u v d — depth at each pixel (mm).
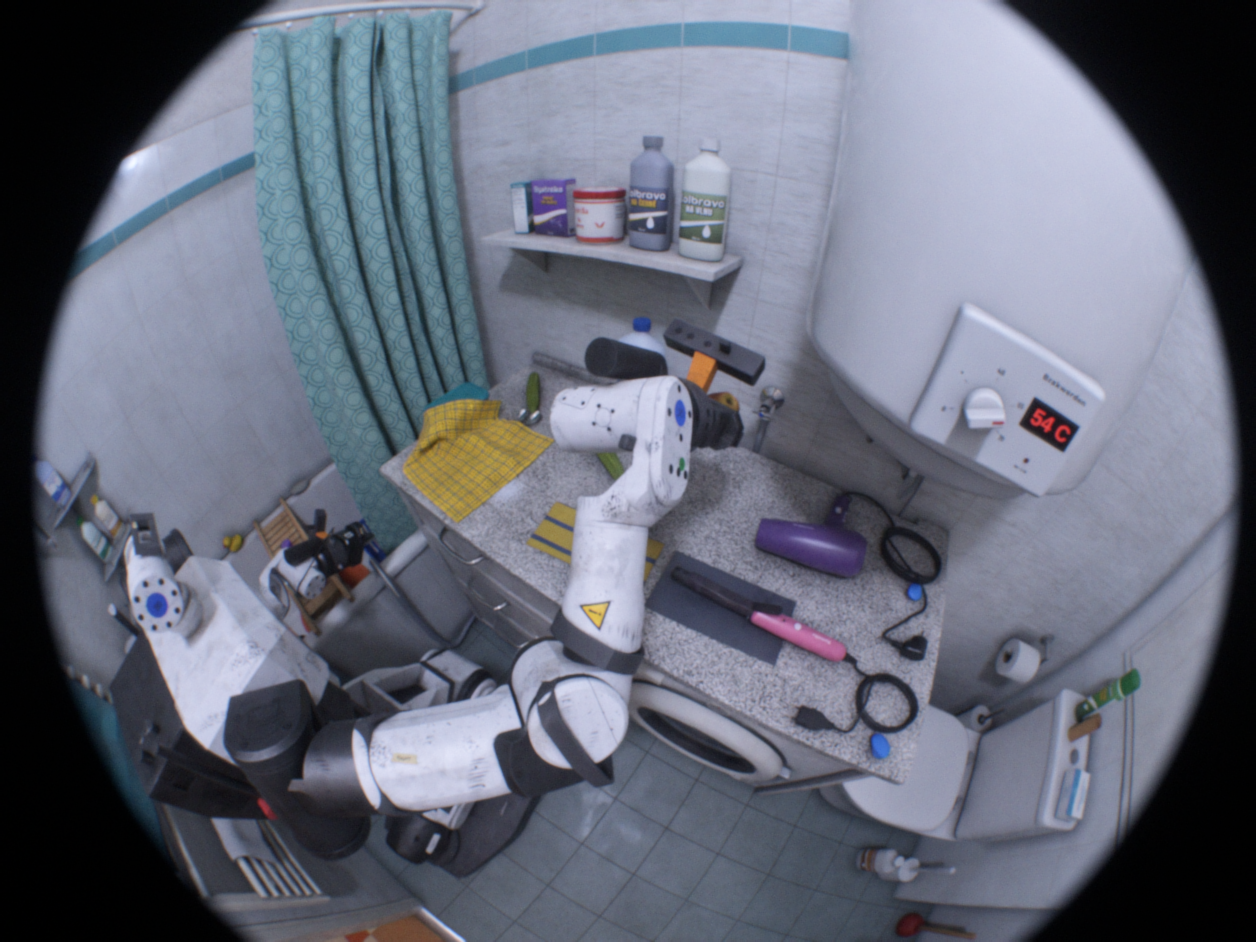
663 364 397
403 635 1216
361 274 746
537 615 854
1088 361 166
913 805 677
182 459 780
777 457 955
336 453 892
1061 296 157
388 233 727
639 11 414
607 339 327
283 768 179
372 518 1076
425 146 677
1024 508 621
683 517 801
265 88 243
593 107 617
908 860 733
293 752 192
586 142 683
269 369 1009
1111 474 432
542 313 1086
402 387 955
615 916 788
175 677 195
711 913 789
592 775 260
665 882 883
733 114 516
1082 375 170
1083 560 553
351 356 822
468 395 947
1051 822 311
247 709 208
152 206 331
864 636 615
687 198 586
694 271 625
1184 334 182
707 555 738
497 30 524
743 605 618
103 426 434
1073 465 227
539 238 781
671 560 726
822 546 661
